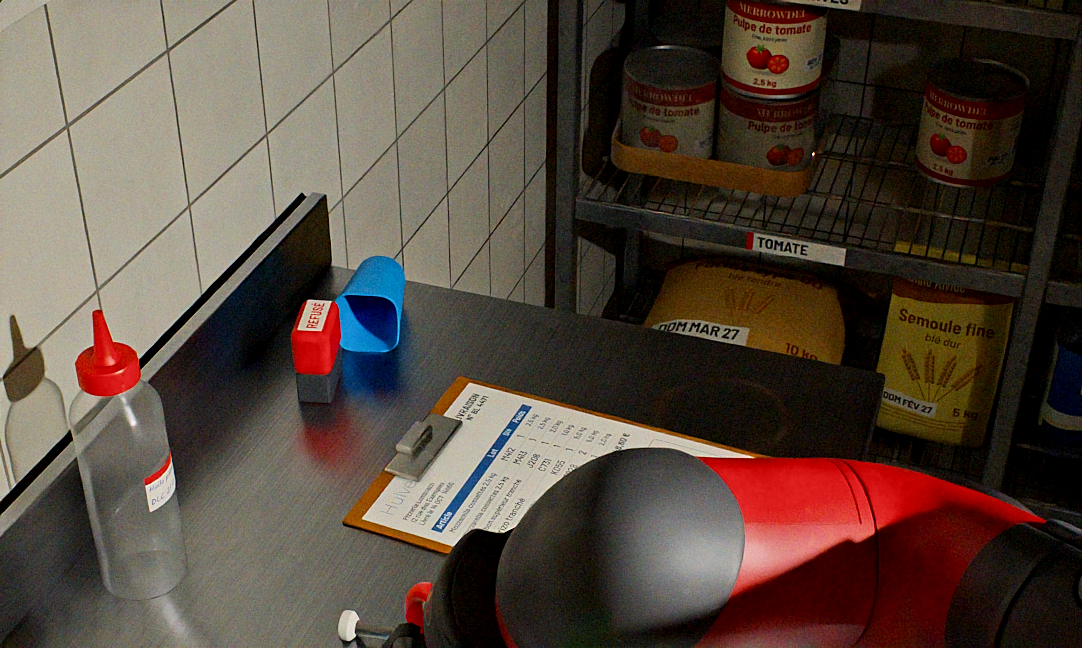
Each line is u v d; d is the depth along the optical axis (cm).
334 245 171.4
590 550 61.6
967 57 247.4
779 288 267.7
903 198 274.9
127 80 125.8
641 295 304.9
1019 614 55.7
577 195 242.8
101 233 126.4
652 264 300.2
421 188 193.5
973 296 239.8
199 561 125.5
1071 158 210.7
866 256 229.5
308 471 135.0
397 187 185.8
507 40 214.1
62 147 119.0
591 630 62.5
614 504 61.9
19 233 115.8
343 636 117.0
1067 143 209.8
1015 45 253.5
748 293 266.3
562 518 63.1
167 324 139.5
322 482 133.8
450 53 194.1
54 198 119.2
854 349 295.1
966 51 256.8
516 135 226.0
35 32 113.0
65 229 121.4
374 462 136.1
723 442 138.6
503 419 140.6
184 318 142.3
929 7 206.3
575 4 223.2
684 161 242.8
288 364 148.3
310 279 158.6
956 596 60.1
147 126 130.0
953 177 243.2
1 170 112.3
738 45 231.7
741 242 235.4
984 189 268.8
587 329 153.5
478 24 201.8
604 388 145.3
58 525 122.2
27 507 118.0
